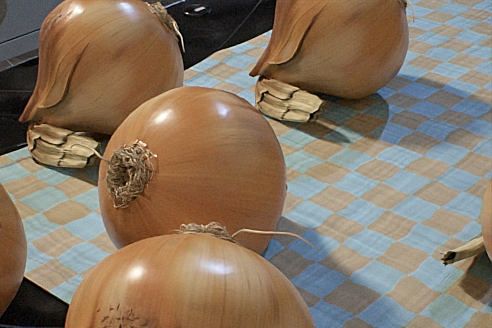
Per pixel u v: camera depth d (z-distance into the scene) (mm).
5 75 519
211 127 306
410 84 481
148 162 305
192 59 526
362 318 320
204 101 314
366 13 423
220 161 301
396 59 439
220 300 232
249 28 563
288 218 377
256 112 326
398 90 475
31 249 366
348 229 368
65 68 401
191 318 228
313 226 371
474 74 488
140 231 308
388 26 429
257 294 238
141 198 305
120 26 402
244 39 548
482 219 307
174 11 594
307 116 434
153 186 303
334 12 422
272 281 246
